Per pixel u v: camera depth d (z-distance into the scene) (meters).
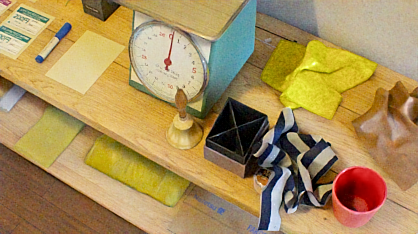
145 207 1.921
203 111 1.393
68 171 2.000
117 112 1.442
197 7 1.255
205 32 1.215
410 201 1.293
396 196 1.301
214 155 1.329
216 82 1.378
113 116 1.435
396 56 1.477
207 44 1.283
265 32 1.578
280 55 1.527
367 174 1.240
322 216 1.279
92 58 1.538
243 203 1.302
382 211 1.282
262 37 1.568
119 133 1.408
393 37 1.438
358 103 1.444
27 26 1.607
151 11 1.251
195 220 1.880
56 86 1.490
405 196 1.300
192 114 1.413
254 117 1.318
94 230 2.103
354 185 1.276
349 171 1.238
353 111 1.432
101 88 1.483
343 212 1.199
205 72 1.312
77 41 1.572
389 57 1.493
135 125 1.420
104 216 2.133
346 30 1.510
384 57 1.502
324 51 1.528
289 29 1.582
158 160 1.384
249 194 1.312
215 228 1.864
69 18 1.621
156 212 1.910
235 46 1.388
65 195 2.182
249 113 1.317
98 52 1.549
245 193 1.314
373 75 1.491
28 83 1.497
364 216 1.188
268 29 1.583
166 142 1.391
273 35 1.571
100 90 1.480
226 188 1.322
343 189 1.280
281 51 1.533
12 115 2.133
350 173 1.244
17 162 2.265
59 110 2.122
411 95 1.393
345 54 1.515
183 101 1.285
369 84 1.476
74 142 2.064
